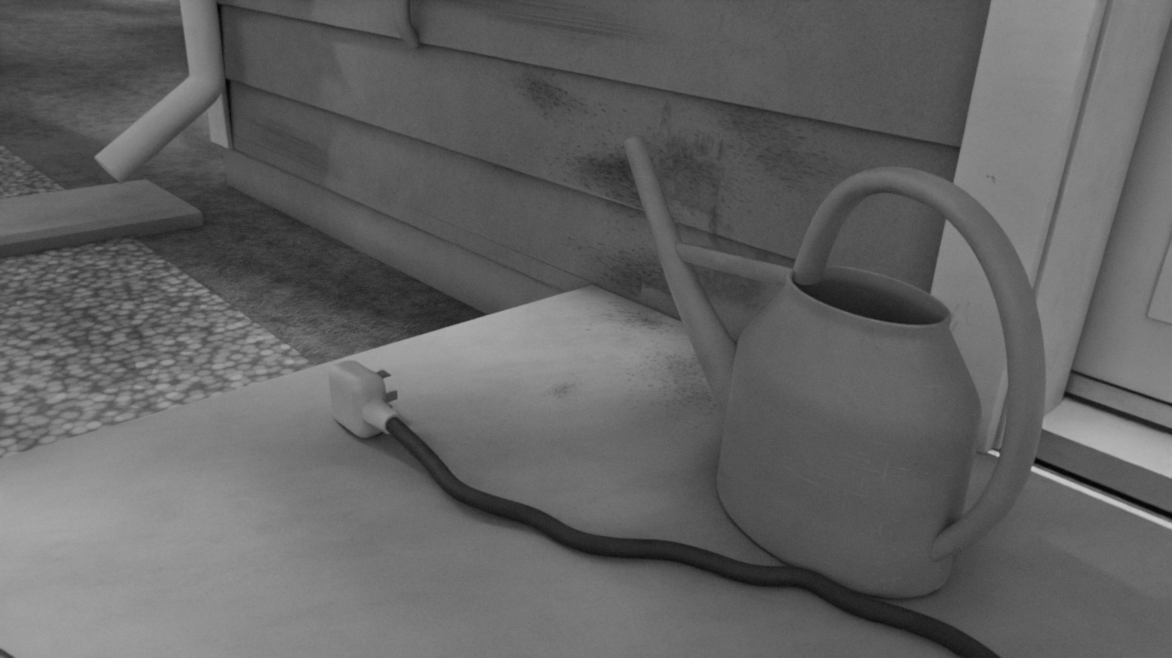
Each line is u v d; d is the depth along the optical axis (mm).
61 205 1790
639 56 1094
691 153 1078
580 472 816
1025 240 792
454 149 1416
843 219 688
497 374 988
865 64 888
